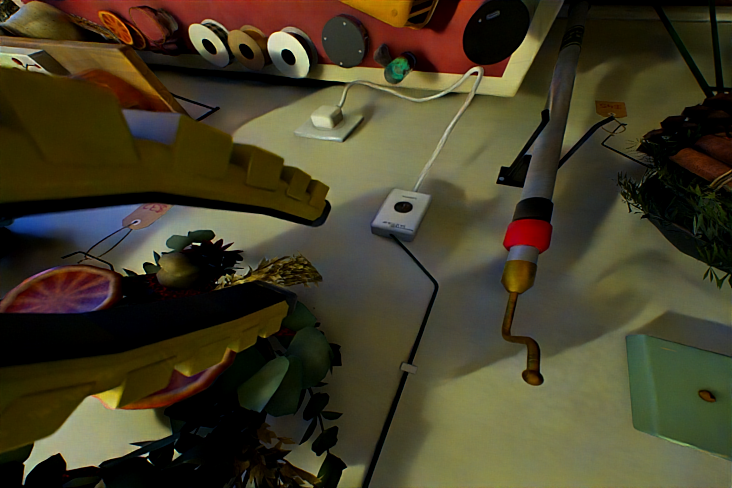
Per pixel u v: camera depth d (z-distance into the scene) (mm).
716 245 168
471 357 187
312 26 367
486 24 191
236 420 115
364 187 302
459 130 365
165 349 54
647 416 152
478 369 182
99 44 269
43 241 275
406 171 316
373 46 367
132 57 270
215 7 383
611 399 168
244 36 385
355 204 286
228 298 79
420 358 188
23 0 476
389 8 267
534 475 148
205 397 130
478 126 369
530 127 361
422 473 151
